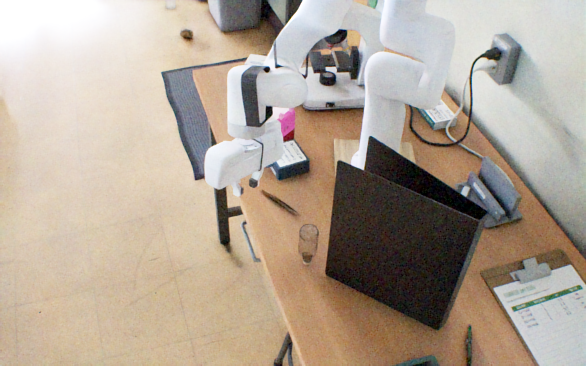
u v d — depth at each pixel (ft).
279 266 4.033
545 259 4.083
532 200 4.543
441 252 3.232
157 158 8.587
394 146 4.406
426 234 3.216
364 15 4.862
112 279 6.967
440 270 3.322
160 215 7.758
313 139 5.034
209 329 6.503
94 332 6.410
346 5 3.451
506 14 4.633
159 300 6.769
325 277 3.971
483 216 3.031
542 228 4.321
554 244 4.202
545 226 4.337
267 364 6.197
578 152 4.158
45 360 6.108
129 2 12.329
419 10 3.711
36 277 6.938
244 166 3.887
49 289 6.816
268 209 4.425
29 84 10.009
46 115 9.336
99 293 6.808
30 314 6.538
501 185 4.334
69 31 11.410
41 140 8.863
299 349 3.563
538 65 4.396
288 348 5.743
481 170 4.567
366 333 3.650
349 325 3.693
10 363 6.046
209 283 6.971
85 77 10.155
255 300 6.808
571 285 3.903
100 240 7.412
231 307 6.729
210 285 6.950
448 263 3.251
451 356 3.524
